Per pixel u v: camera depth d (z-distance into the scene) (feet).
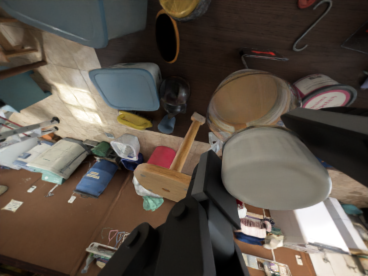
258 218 7.245
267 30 0.869
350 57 0.890
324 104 0.917
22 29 3.531
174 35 0.921
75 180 8.363
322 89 0.842
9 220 6.617
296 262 6.694
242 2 0.793
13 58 4.382
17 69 3.612
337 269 6.654
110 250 6.247
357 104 1.122
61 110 6.297
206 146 6.171
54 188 7.896
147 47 1.108
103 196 7.882
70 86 4.874
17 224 6.542
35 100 4.934
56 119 6.816
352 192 6.749
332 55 0.901
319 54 0.911
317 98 0.894
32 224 6.606
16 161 7.327
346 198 7.416
